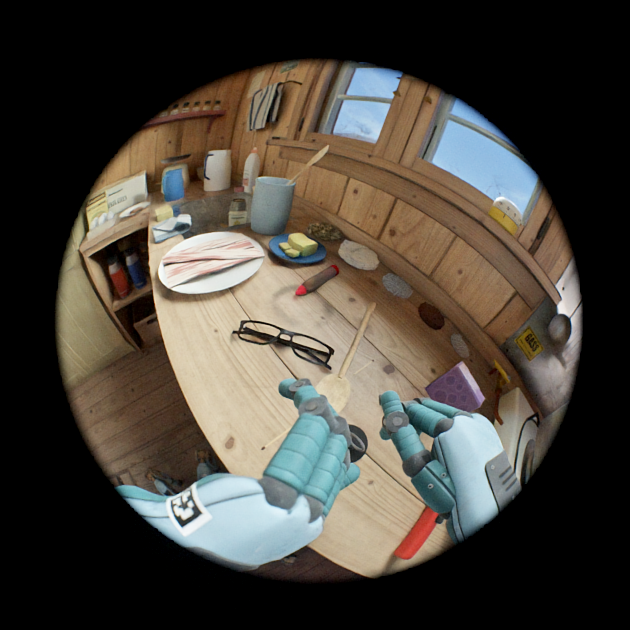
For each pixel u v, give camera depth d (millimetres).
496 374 351
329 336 303
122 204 458
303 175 582
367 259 461
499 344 343
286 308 319
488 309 346
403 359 309
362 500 153
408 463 74
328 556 92
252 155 600
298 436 58
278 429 196
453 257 375
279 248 428
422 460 71
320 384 238
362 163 404
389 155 351
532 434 154
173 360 208
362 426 220
